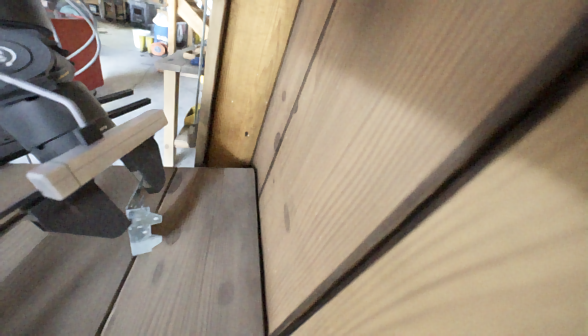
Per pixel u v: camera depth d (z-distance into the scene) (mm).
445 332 53
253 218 256
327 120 138
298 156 177
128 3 4600
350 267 96
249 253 216
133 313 155
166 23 3394
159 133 1268
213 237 222
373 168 89
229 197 276
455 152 60
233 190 289
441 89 67
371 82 101
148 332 148
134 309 157
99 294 160
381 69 96
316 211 130
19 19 137
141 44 2882
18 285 153
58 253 177
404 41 86
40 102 131
